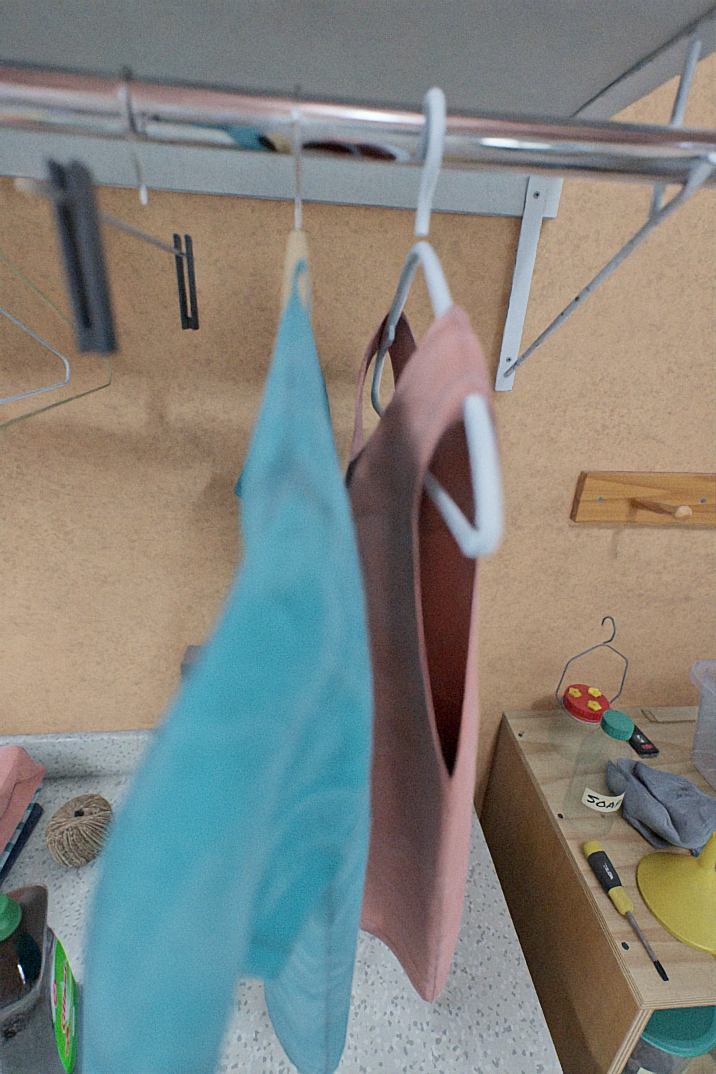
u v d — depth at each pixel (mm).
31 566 734
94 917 159
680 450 751
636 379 701
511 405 700
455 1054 584
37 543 720
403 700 382
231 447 688
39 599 757
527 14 329
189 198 568
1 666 800
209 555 753
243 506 212
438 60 393
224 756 164
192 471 697
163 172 541
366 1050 583
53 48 413
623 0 311
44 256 579
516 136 317
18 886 723
